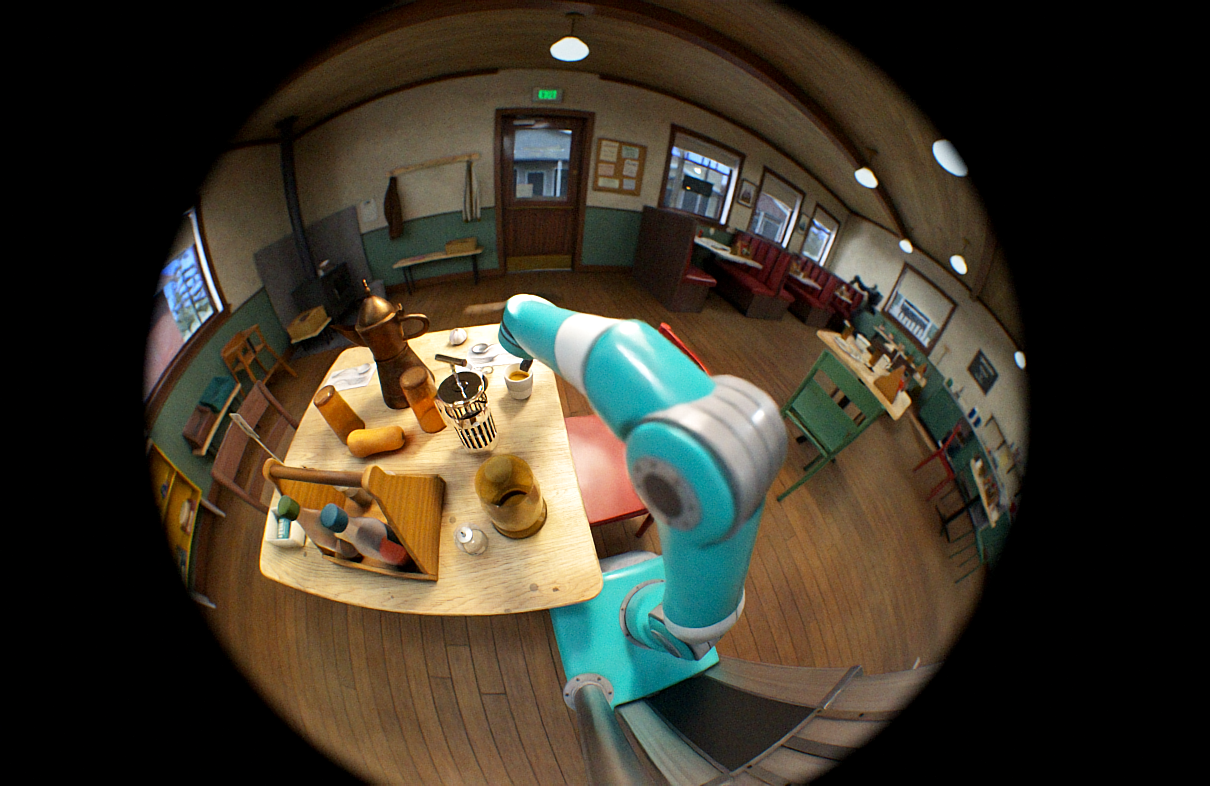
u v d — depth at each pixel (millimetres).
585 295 2697
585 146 1977
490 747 281
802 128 1046
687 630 172
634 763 56
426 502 305
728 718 111
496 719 398
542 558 329
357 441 359
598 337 171
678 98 1503
